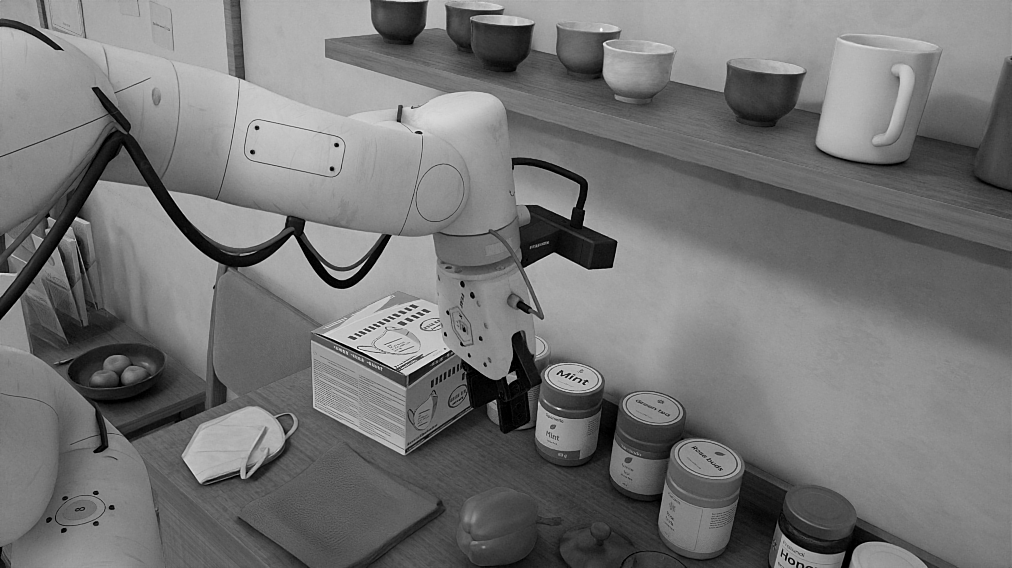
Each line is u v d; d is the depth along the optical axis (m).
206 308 1.880
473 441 1.111
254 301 1.566
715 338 1.026
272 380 1.540
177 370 1.923
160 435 1.080
